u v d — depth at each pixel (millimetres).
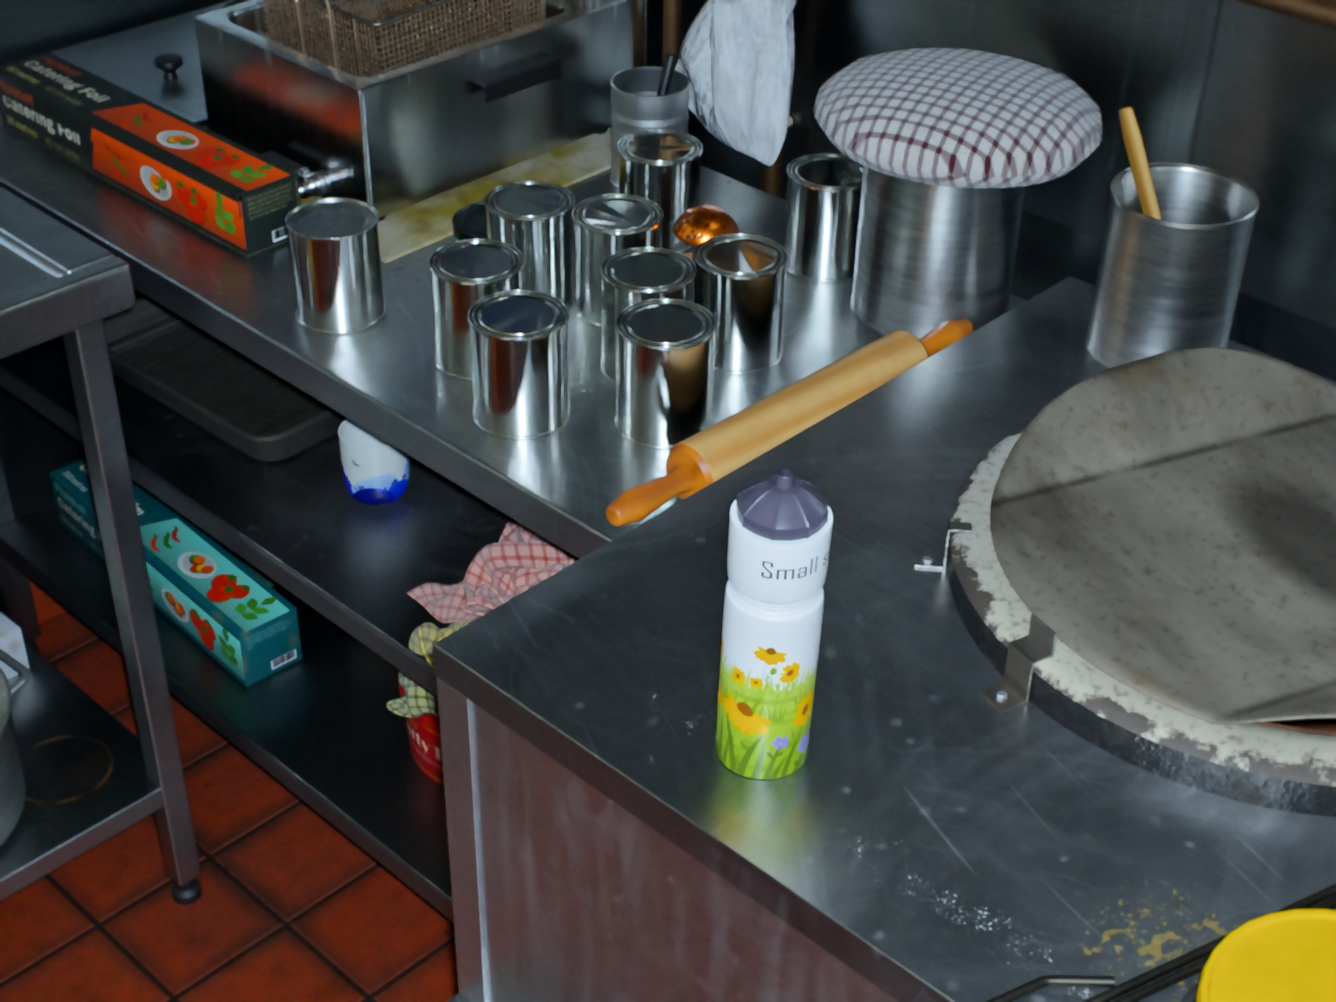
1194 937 1112
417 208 1999
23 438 2599
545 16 2083
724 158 2179
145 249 1918
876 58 1743
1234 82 1680
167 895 2320
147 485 2116
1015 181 1625
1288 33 1625
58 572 2465
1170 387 1503
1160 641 1286
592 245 1755
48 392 2227
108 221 1969
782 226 1986
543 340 1585
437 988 2206
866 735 1255
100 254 1832
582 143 2145
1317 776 1184
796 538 1109
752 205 2027
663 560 1414
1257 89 1667
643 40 2124
